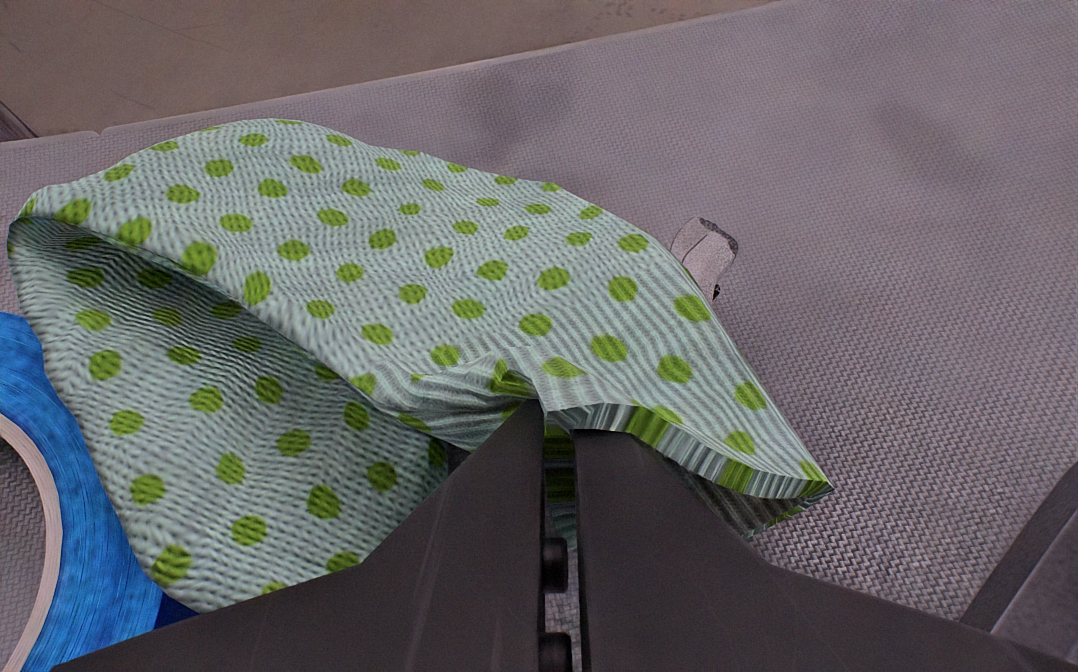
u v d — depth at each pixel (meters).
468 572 0.067
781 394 0.157
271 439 0.139
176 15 1.536
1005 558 0.139
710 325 0.128
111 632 0.123
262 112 0.199
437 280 0.140
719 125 0.191
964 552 0.142
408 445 0.146
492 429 0.113
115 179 0.144
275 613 0.063
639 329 0.128
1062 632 0.123
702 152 0.187
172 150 0.153
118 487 0.126
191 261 0.133
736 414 0.121
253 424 0.139
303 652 0.058
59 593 0.126
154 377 0.137
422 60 1.457
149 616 0.124
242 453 0.135
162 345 0.144
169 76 1.460
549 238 0.148
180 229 0.136
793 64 0.199
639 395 0.123
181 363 0.142
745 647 0.057
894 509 0.145
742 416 0.121
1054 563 0.128
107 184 0.143
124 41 1.506
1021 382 0.156
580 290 0.134
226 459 0.134
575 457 0.094
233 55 1.480
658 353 0.126
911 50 0.199
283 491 0.135
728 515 0.121
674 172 0.185
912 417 0.154
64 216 0.138
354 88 0.207
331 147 0.165
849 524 0.144
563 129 0.192
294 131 0.166
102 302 0.147
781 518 0.121
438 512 0.077
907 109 0.190
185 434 0.133
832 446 0.151
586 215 0.154
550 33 1.476
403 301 0.136
